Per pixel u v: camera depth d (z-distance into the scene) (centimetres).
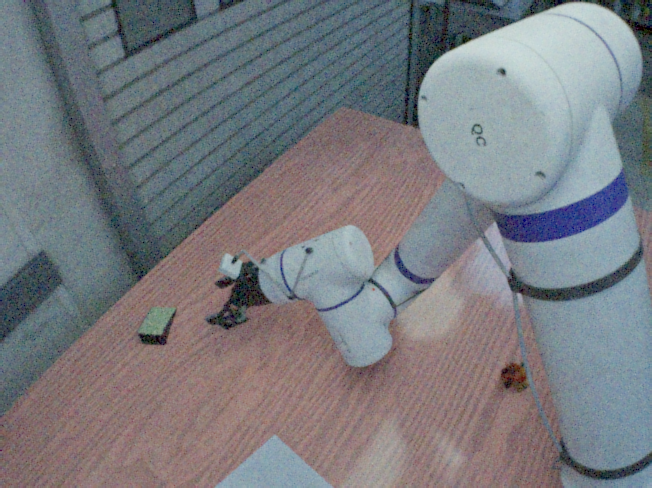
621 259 35.0
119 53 108.0
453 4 261.4
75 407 91.8
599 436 41.9
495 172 34.7
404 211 130.8
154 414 91.0
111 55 106.1
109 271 140.3
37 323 120.2
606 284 35.3
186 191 151.3
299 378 96.3
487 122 32.7
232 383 96.0
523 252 38.6
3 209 99.9
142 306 111.4
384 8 222.8
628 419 39.9
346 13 194.3
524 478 77.4
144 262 141.4
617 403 39.4
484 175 35.7
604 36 35.2
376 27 223.2
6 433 86.1
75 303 131.5
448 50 327.9
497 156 33.7
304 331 104.6
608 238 34.3
